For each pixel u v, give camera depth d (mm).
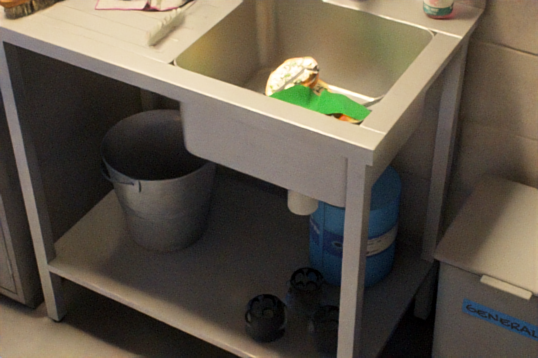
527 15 1940
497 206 2053
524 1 1927
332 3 1991
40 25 1920
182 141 2451
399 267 2351
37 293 2521
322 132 1641
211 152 1887
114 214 2505
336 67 2072
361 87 2066
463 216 2028
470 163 2213
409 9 1967
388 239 2241
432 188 2232
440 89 2144
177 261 2369
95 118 2502
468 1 1974
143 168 2473
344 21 1999
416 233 2417
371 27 1973
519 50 1992
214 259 2374
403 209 2396
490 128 2133
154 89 1793
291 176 1810
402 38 1950
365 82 2053
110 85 2516
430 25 1917
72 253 2392
